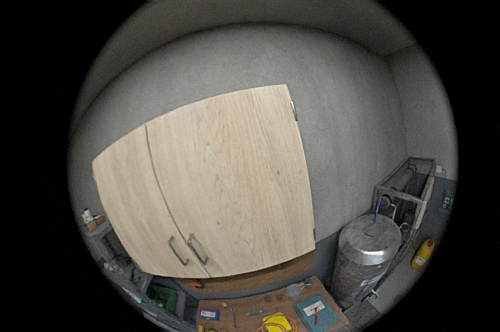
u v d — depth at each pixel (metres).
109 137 0.405
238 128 0.297
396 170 0.769
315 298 0.513
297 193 0.341
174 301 0.411
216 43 0.490
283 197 0.334
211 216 0.304
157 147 0.262
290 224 0.348
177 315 0.287
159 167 0.267
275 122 0.311
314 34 0.580
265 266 0.352
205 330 0.259
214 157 0.293
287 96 0.310
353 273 0.401
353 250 0.450
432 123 0.450
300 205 0.347
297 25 0.552
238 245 0.326
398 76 0.704
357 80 0.672
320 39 0.592
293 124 0.320
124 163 0.239
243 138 0.301
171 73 0.467
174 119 0.264
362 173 0.738
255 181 0.316
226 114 0.288
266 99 0.302
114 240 0.428
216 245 0.314
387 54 0.667
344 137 0.677
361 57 0.673
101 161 0.207
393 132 0.810
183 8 0.227
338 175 0.692
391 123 0.794
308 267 0.732
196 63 0.488
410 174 0.718
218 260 0.320
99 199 0.391
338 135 0.667
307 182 0.343
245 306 0.561
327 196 0.691
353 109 0.677
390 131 0.794
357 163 0.718
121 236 0.238
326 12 0.383
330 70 0.624
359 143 0.708
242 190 0.313
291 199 0.339
